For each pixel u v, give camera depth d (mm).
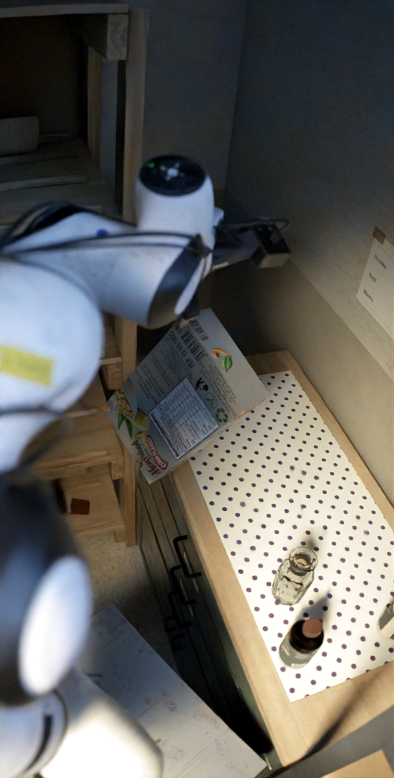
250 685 850
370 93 969
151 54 1383
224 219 1830
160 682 823
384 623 884
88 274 533
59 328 311
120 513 1927
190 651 1341
